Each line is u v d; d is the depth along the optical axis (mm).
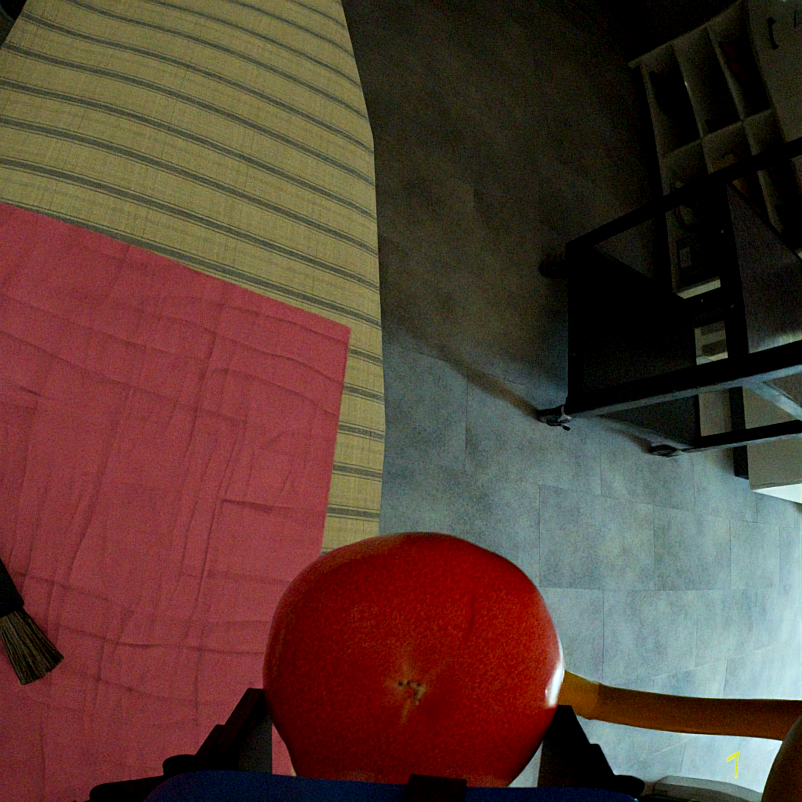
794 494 2580
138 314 357
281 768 356
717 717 994
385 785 109
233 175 412
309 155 453
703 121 2403
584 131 2345
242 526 371
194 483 359
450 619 152
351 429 431
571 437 1950
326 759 148
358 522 422
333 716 148
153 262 368
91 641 310
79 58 354
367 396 446
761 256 1517
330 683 149
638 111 2687
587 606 1851
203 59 413
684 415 2017
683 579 2192
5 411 305
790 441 2369
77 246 342
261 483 383
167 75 394
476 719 145
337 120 475
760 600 2578
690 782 1851
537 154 2122
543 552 1779
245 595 365
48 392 321
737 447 2583
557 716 165
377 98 1715
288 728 155
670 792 1870
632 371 1877
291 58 459
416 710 145
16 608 278
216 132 410
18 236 321
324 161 460
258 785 106
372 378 453
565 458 1914
